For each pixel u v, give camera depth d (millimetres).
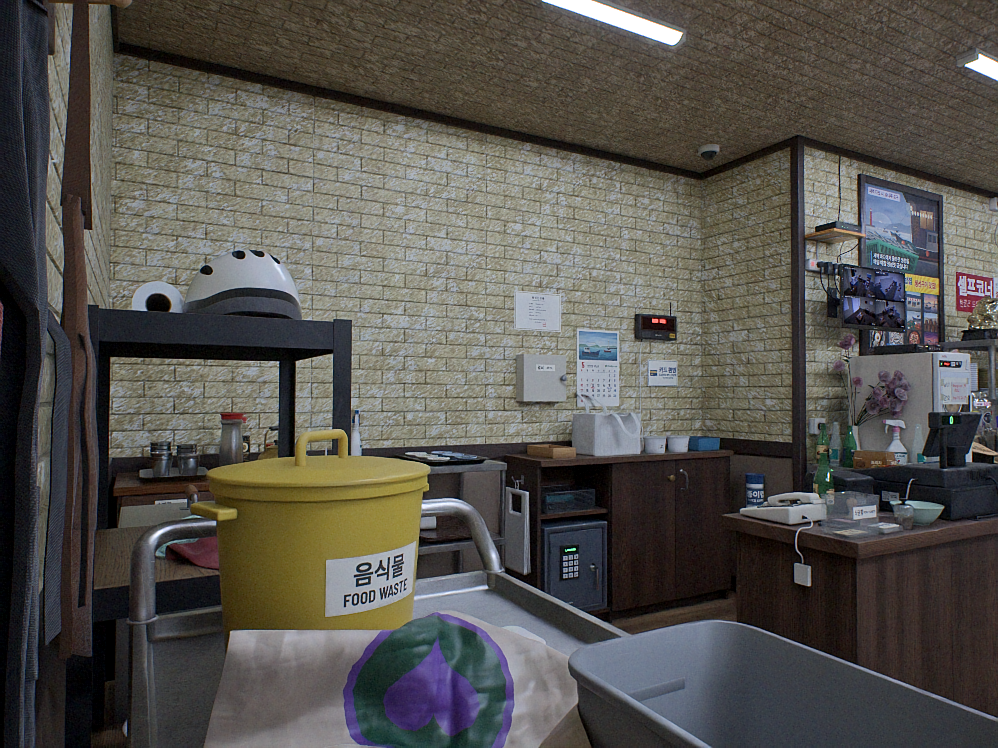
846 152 3763
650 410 3970
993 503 2296
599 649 423
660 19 2475
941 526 2088
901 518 2037
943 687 2075
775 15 2446
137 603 695
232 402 2843
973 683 2159
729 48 2680
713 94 3089
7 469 261
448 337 3334
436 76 2923
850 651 1888
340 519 570
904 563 1987
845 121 3388
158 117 2723
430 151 3307
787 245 3633
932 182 4220
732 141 3659
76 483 616
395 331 3199
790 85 2997
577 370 3706
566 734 384
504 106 3225
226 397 2834
